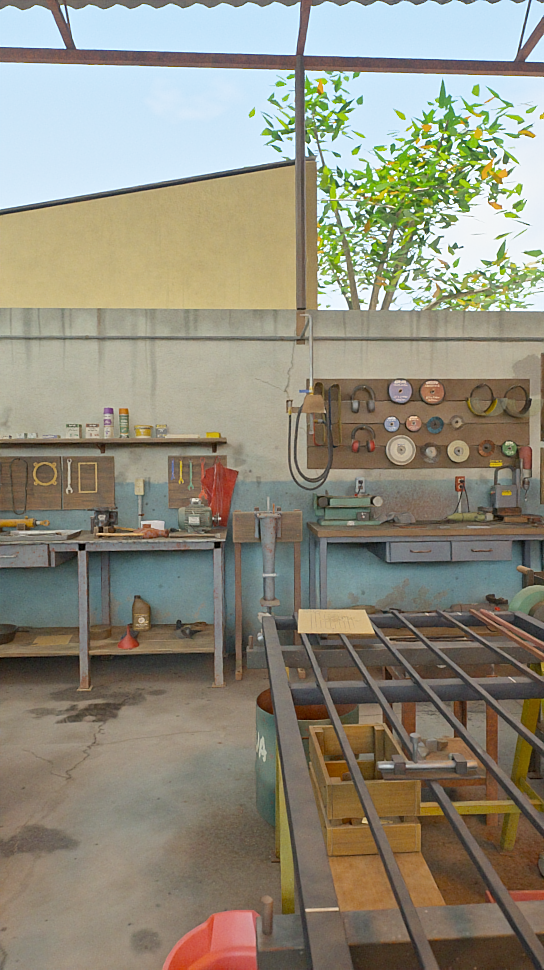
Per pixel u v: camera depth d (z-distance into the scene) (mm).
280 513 3797
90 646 3601
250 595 4201
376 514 4232
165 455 4146
